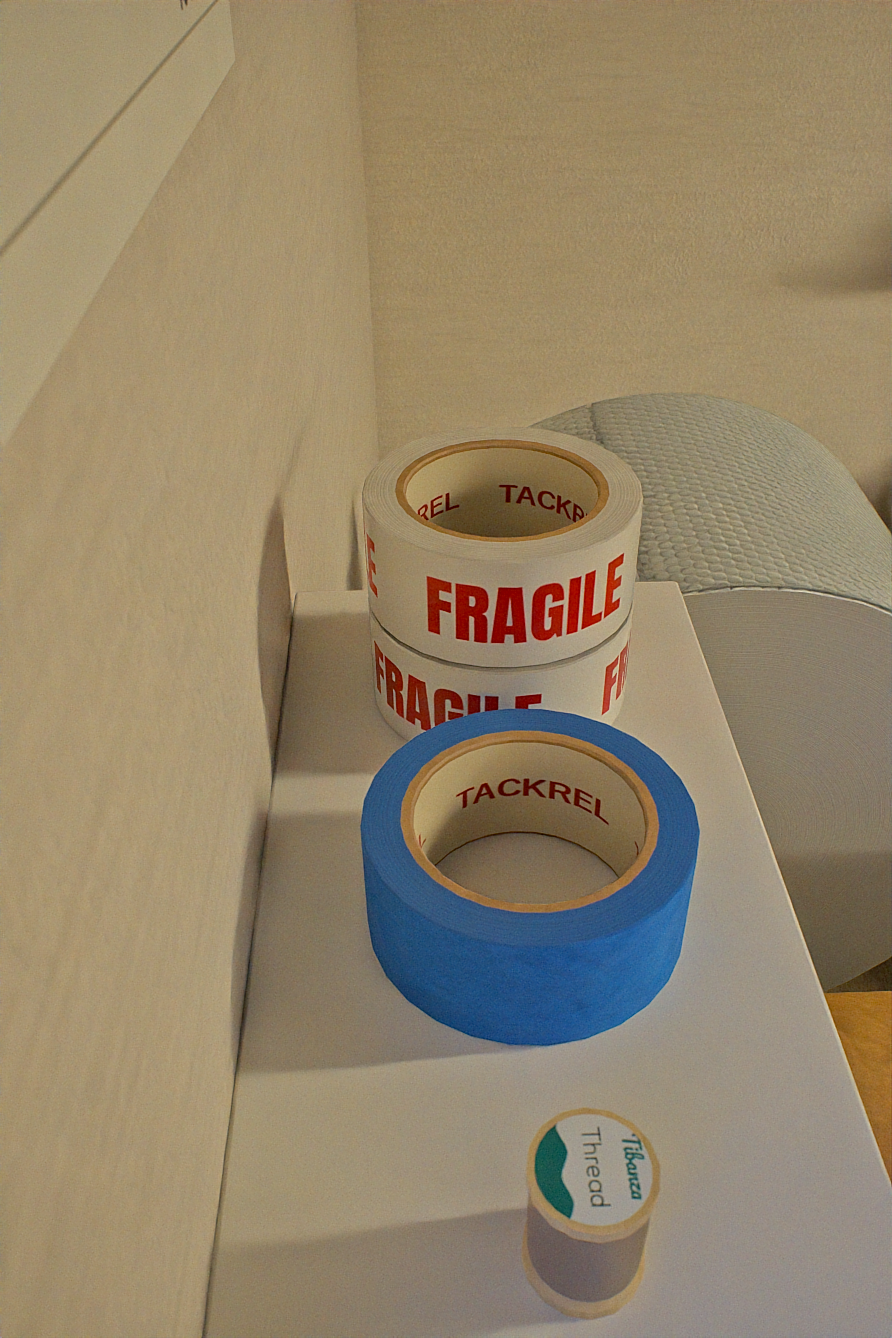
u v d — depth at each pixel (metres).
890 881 0.933
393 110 1.578
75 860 0.202
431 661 0.444
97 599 0.221
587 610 0.434
